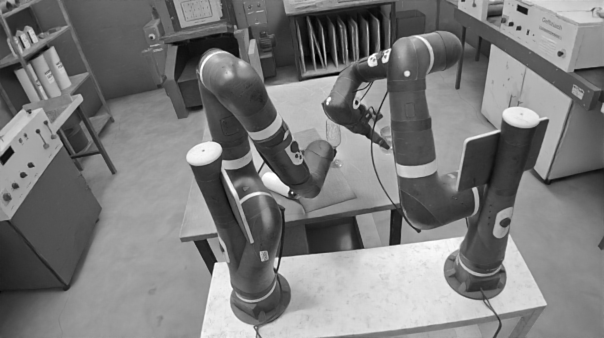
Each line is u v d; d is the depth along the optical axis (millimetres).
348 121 1228
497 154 807
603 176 2379
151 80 4644
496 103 2825
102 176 3216
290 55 4662
